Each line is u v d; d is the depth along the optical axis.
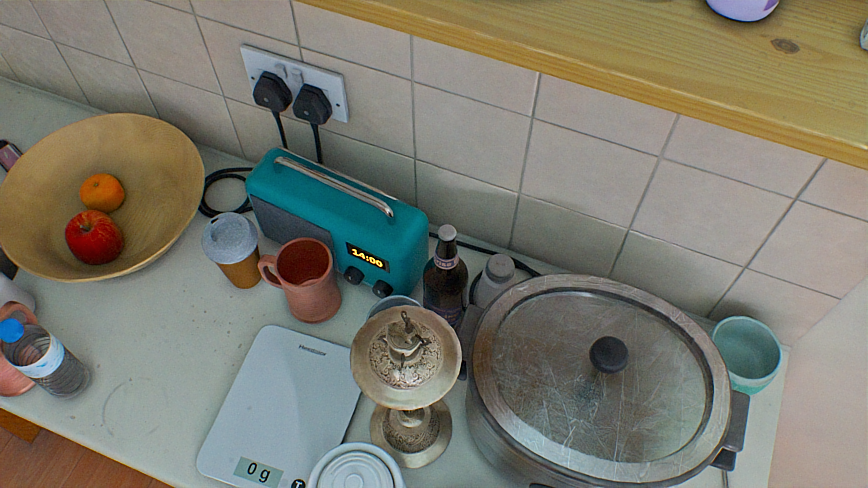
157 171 1.148
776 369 0.934
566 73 0.491
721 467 0.837
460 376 0.889
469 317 0.869
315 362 0.996
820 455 1.287
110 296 1.064
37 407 0.975
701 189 0.839
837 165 0.734
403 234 0.945
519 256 1.107
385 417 0.961
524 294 0.873
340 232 0.958
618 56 0.482
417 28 0.509
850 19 0.505
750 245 0.886
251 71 0.970
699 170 0.817
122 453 0.945
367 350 0.758
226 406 0.962
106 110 1.237
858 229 0.794
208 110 1.111
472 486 0.930
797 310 0.956
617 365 0.773
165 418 0.971
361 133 1.006
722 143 0.770
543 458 0.779
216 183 1.172
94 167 1.141
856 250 0.822
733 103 0.462
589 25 0.497
